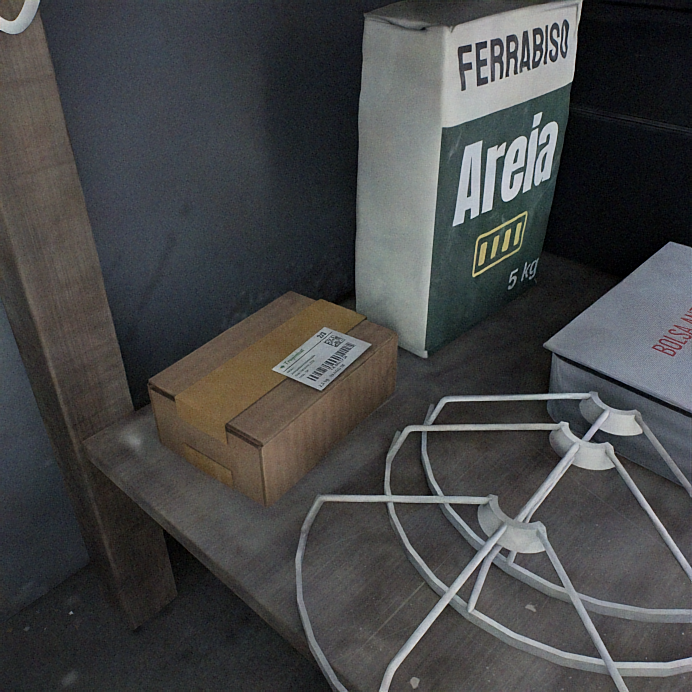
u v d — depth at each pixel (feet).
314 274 2.680
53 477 2.108
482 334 2.080
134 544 1.999
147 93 1.843
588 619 1.098
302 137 2.341
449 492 1.548
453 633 1.260
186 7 1.831
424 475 1.592
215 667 2.055
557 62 1.825
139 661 2.071
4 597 2.146
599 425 1.459
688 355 1.586
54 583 2.282
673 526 1.465
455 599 1.289
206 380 1.569
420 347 1.953
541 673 1.196
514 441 1.686
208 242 2.208
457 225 1.777
